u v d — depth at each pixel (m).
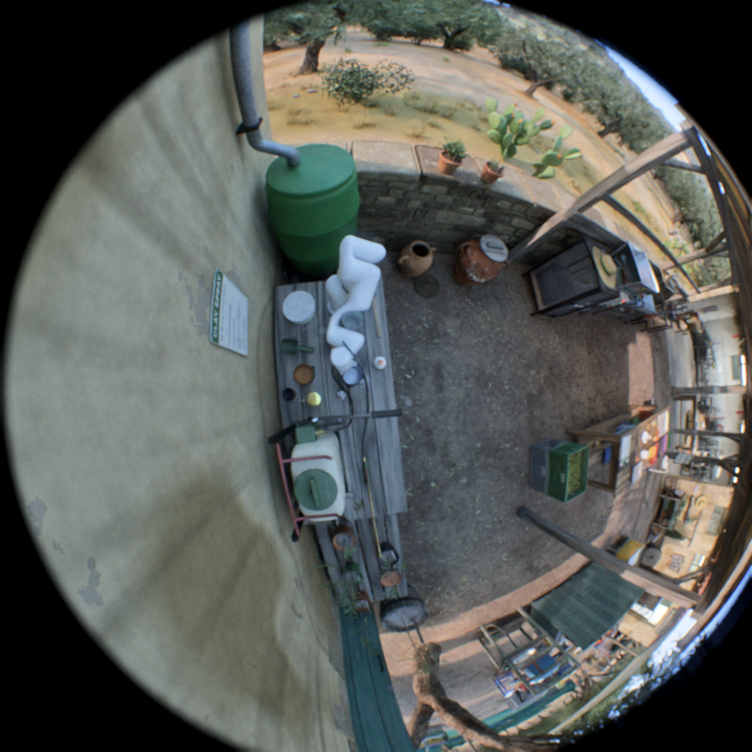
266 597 0.538
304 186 0.735
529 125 1.827
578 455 2.044
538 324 2.547
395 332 2.183
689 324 3.671
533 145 2.917
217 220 0.517
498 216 1.615
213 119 0.246
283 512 1.017
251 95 0.270
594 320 2.829
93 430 0.147
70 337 0.100
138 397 0.269
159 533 0.238
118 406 0.213
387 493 1.384
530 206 1.435
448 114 2.498
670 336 3.839
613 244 1.509
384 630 2.048
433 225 1.771
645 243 3.805
